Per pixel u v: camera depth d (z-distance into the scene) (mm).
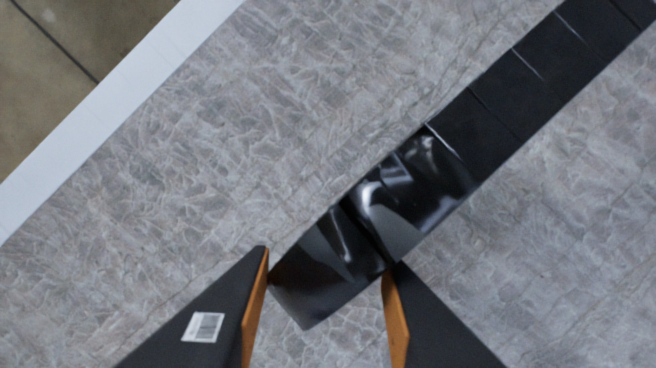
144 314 343
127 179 331
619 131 327
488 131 144
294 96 324
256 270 158
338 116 326
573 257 338
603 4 155
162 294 341
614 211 334
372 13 317
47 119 1066
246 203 333
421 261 338
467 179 141
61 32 1043
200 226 335
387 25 318
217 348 116
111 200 332
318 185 331
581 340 346
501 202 333
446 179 140
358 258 144
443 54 321
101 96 327
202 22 321
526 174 331
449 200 139
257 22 318
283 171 330
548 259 338
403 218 140
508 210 334
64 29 1043
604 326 344
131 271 339
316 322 165
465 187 140
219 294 141
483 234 336
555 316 343
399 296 150
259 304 158
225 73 322
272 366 348
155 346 115
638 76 323
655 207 334
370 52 321
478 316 343
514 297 342
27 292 340
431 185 140
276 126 326
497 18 318
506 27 319
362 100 324
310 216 334
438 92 324
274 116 326
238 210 333
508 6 317
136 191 332
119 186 331
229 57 321
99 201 333
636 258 338
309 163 330
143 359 110
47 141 330
